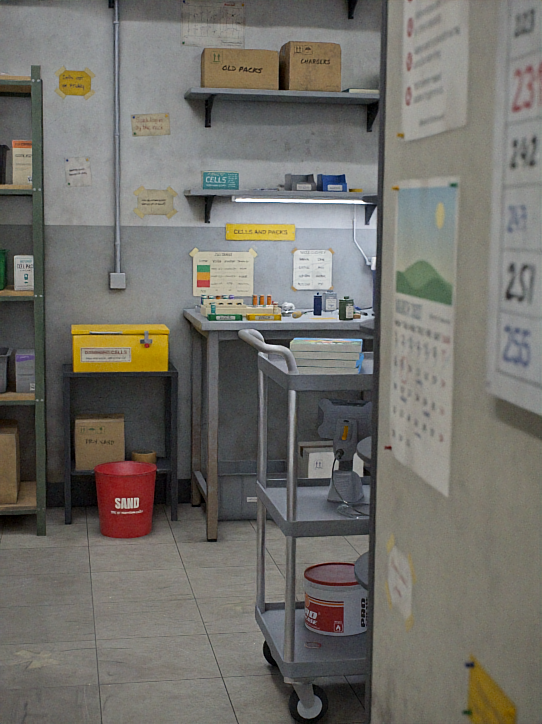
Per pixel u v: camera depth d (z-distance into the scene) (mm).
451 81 1551
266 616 3138
